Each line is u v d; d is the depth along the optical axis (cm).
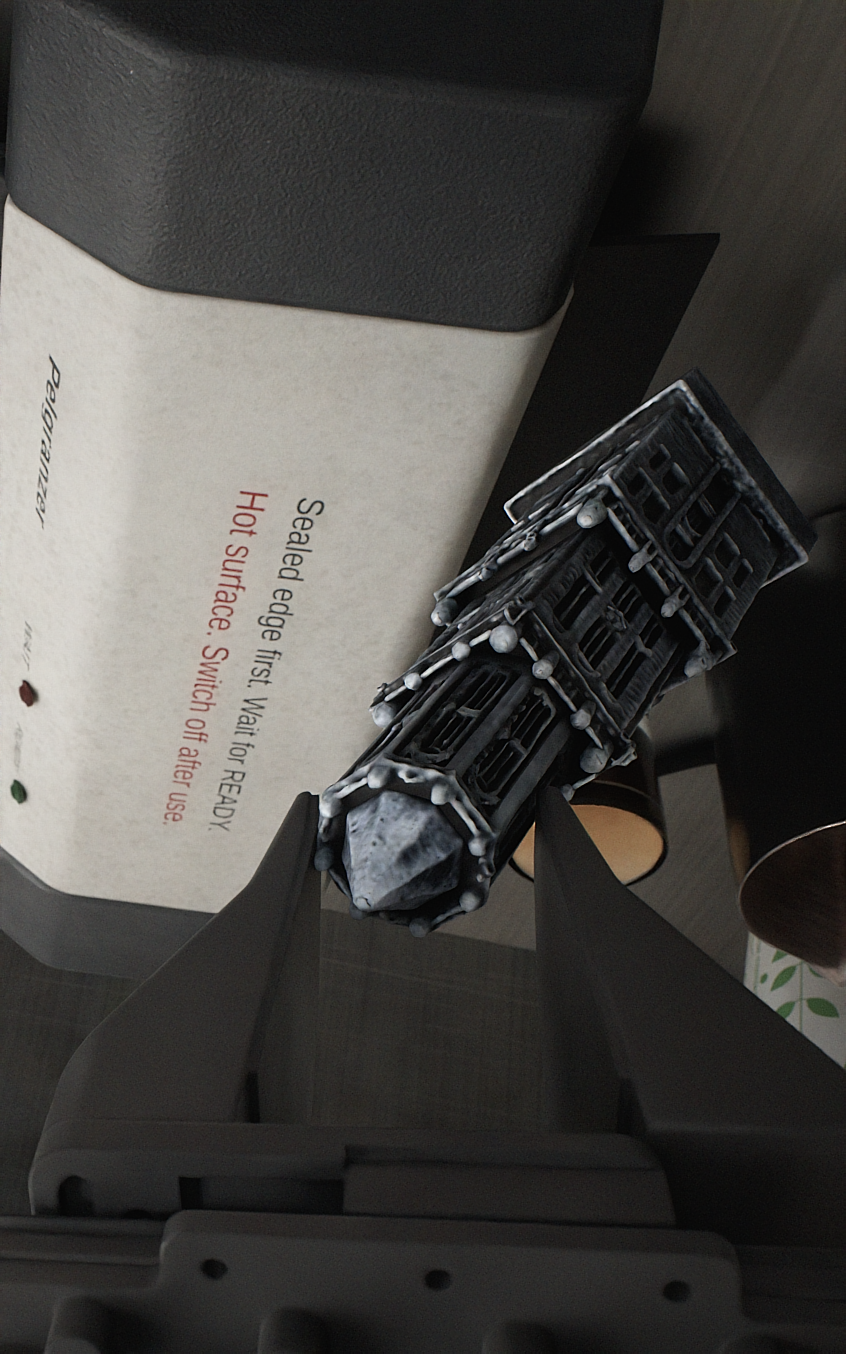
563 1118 20.0
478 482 39.1
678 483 27.9
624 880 53.4
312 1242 14.6
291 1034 19.7
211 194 33.2
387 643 44.0
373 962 82.2
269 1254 14.7
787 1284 14.2
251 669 45.6
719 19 36.1
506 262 33.7
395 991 81.4
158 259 34.7
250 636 44.5
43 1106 77.4
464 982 81.9
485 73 30.8
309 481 39.5
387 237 33.5
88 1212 16.7
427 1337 14.8
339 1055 79.5
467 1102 78.5
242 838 52.7
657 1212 14.4
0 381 41.1
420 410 37.3
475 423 37.4
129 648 45.5
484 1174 15.2
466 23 31.7
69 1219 16.2
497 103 30.9
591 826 51.5
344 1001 81.0
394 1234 14.4
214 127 31.9
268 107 31.5
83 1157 16.1
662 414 29.2
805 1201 15.3
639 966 17.7
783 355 42.8
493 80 30.8
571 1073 19.2
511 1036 80.4
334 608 43.1
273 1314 15.0
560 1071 20.1
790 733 43.7
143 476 40.0
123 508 41.1
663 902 64.0
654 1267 13.9
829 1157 15.1
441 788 20.1
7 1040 79.1
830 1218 15.4
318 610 43.3
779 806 43.2
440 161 31.9
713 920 64.3
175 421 38.5
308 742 48.1
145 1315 15.4
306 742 48.1
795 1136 15.0
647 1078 15.9
